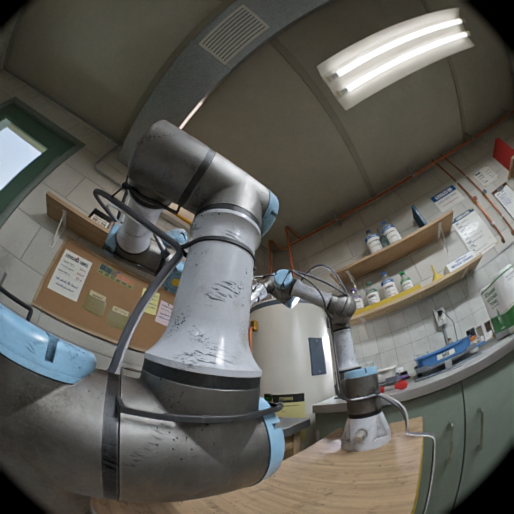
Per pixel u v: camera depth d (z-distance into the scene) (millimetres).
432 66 451
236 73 790
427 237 863
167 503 76
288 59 701
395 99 759
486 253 537
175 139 150
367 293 1016
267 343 902
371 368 334
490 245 519
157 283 148
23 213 458
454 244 751
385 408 361
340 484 114
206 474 51
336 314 489
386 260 1056
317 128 1037
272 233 1834
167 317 878
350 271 1155
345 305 482
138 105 877
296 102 916
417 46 317
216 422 72
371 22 395
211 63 626
